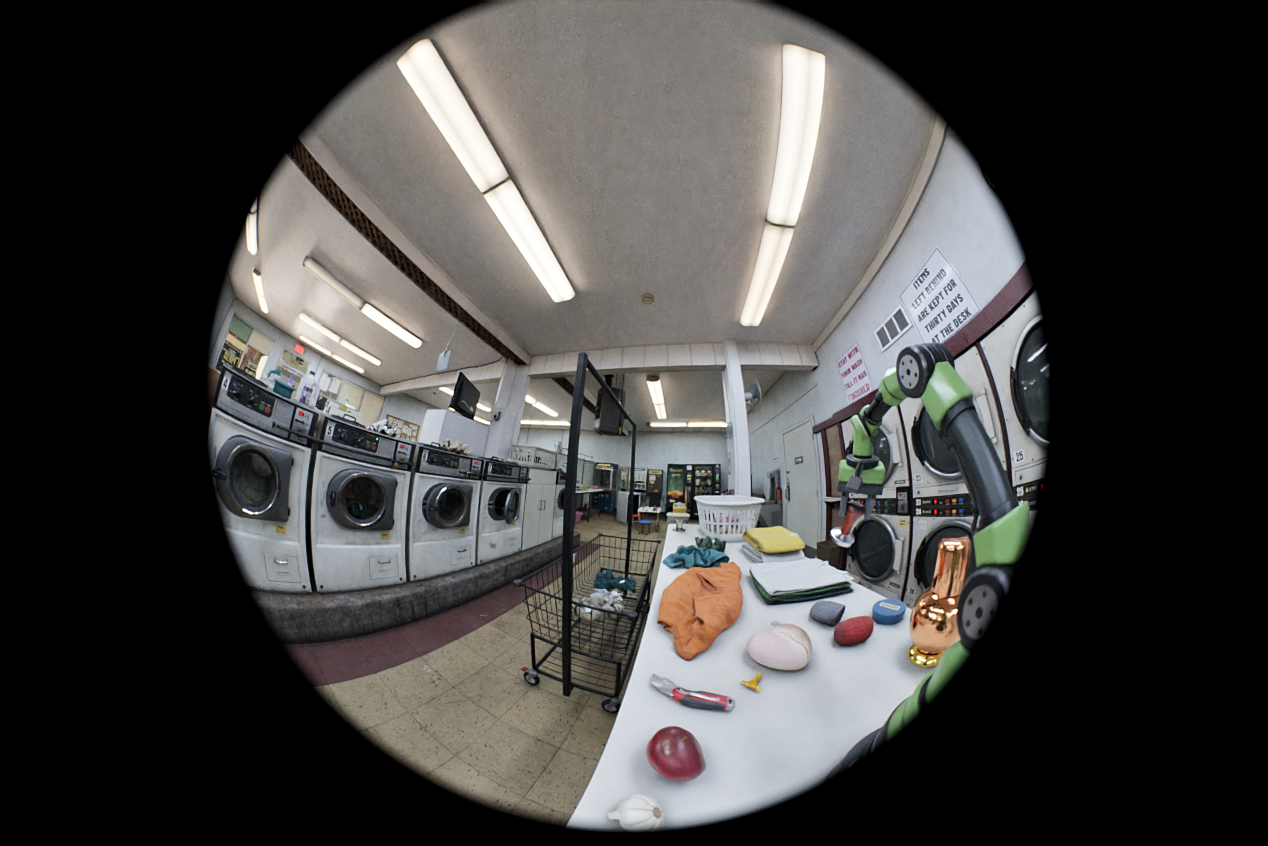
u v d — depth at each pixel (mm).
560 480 3091
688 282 1825
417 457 1107
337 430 562
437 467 1253
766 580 524
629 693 187
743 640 305
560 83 387
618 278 1854
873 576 846
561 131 676
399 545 816
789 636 228
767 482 3887
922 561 437
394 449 930
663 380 4065
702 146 736
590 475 7318
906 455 869
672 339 2705
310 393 429
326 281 947
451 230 1195
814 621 286
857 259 1073
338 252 815
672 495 6588
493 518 1758
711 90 397
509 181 899
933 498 528
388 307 1879
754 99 376
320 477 423
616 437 8543
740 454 2088
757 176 827
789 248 1258
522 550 2073
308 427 384
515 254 1556
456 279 1723
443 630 688
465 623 851
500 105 432
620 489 7555
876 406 219
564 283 1806
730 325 2312
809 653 171
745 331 2368
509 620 1064
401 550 815
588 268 1751
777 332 2273
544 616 1232
